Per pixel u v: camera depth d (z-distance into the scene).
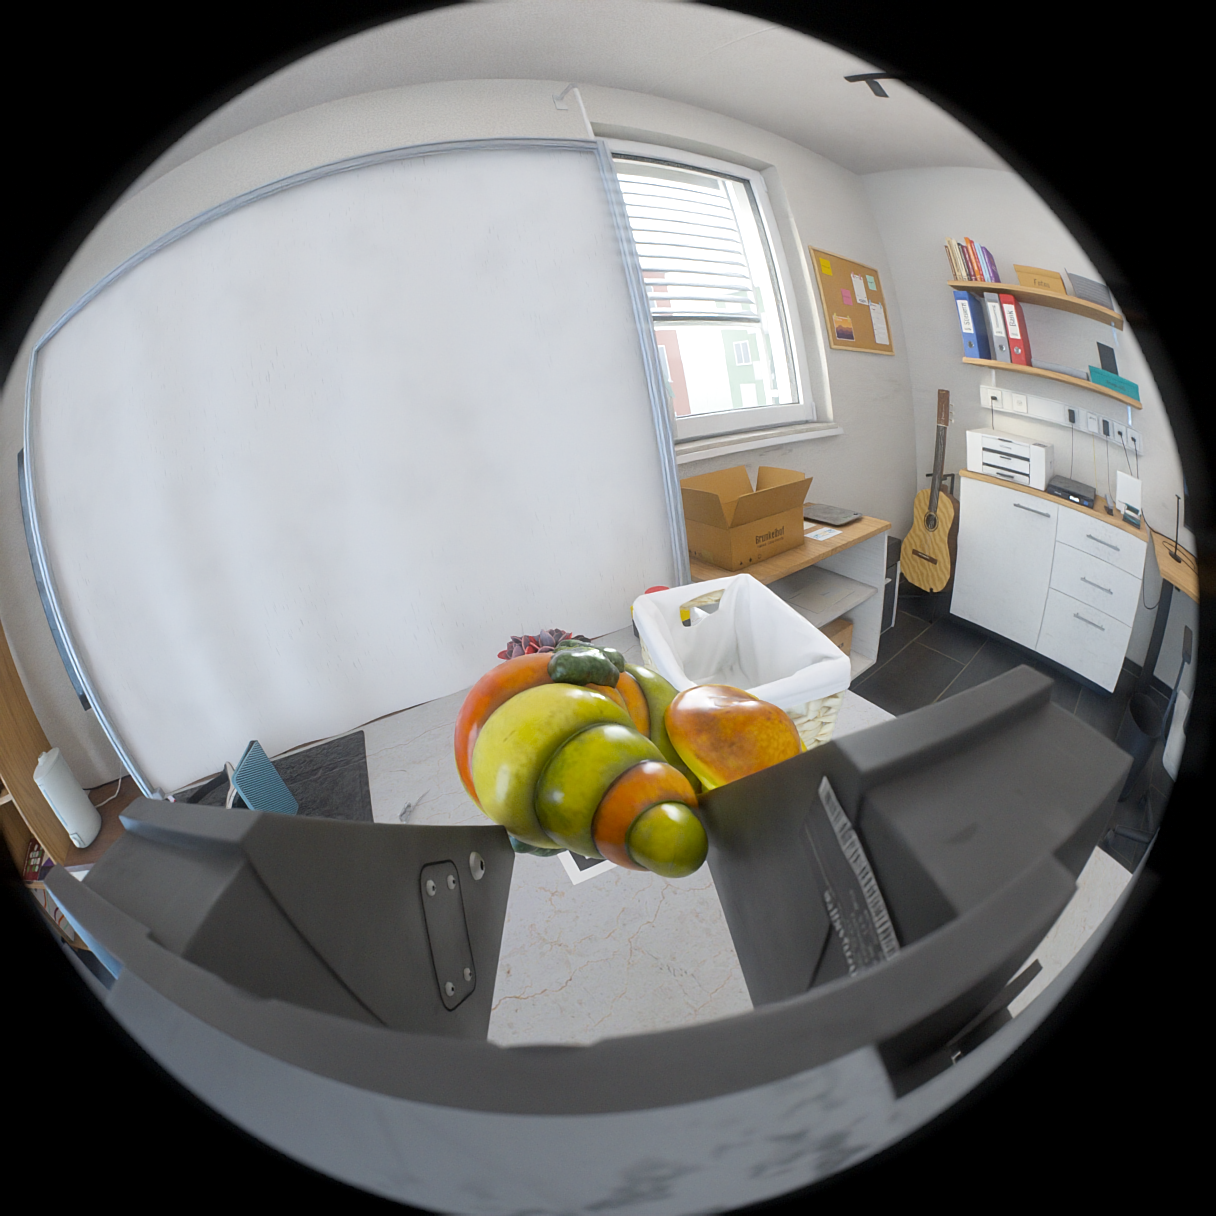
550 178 0.510
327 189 0.387
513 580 0.724
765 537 1.253
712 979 0.272
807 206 1.289
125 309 0.300
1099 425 0.834
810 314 1.511
